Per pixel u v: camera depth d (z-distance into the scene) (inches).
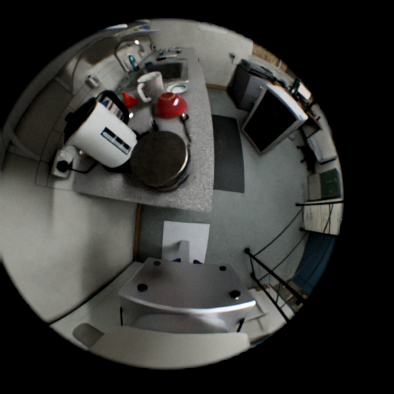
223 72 31.26
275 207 35.67
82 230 18.88
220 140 45.39
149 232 48.51
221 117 46.21
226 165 43.80
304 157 28.50
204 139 11.62
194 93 12.71
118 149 9.97
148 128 13.49
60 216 13.39
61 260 11.69
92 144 7.55
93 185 14.61
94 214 22.88
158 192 12.15
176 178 8.24
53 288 6.53
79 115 5.14
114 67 12.81
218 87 46.56
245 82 24.18
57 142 10.56
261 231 36.59
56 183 12.21
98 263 22.85
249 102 35.13
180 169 7.82
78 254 16.67
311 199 23.47
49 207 11.00
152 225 48.56
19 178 4.61
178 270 2.55
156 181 8.11
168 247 45.39
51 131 8.58
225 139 44.85
